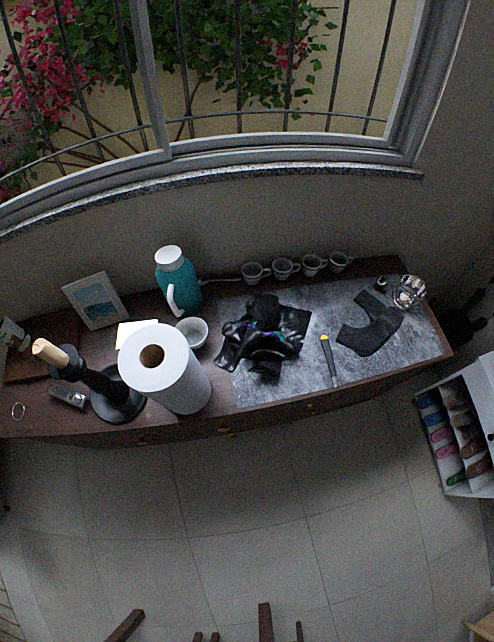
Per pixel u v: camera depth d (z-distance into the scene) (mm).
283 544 1005
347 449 1252
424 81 330
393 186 581
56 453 1156
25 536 849
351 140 490
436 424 1208
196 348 628
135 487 1119
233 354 635
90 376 454
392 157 508
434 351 661
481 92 301
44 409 553
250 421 861
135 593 799
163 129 376
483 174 540
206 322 695
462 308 1074
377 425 1312
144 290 762
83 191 431
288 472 1196
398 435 1279
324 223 677
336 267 753
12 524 866
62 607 640
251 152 463
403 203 642
